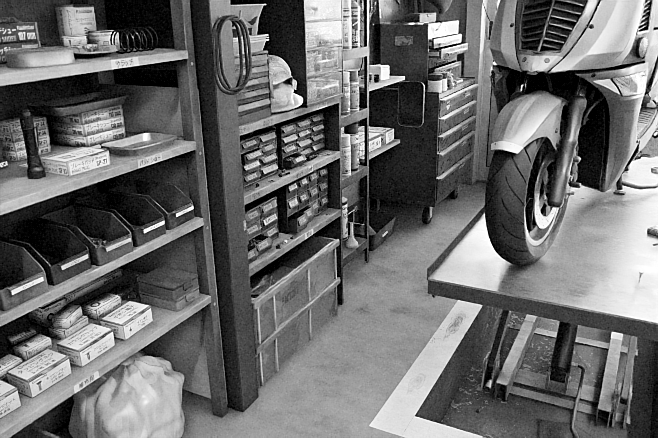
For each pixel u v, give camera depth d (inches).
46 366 52.01
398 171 132.09
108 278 71.58
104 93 65.65
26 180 49.72
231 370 73.34
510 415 87.74
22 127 48.72
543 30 62.35
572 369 98.12
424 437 69.95
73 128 60.22
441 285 67.16
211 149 64.02
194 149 62.01
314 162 85.75
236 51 67.30
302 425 72.41
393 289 105.69
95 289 70.09
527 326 105.53
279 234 85.36
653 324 57.58
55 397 50.86
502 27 66.87
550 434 83.66
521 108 61.85
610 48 60.99
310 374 82.28
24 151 56.47
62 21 59.34
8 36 50.44
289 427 72.11
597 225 81.80
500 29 67.07
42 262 49.64
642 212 86.26
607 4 61.63
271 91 73.75
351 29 98.89
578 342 105.30
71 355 55.12
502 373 92.56
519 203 61.44
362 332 92.35
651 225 81.36
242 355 72.81
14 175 51.28
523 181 61.08
